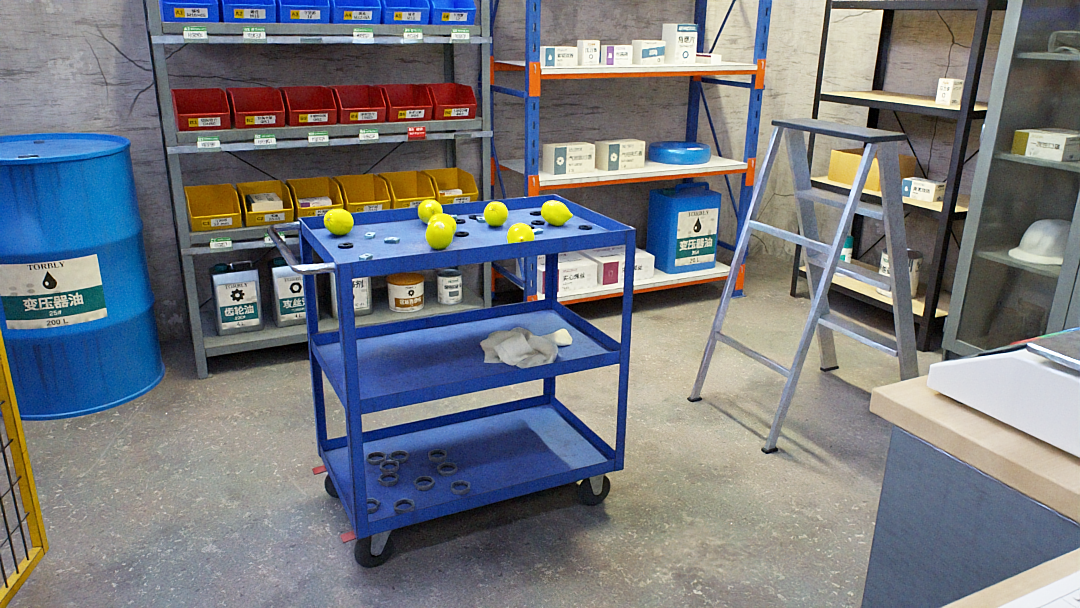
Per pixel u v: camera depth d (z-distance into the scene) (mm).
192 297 2957
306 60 3330
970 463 840
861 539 2184
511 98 3782
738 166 3797
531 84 3210
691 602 1939
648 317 3761
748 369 3224
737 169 3805
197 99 3001
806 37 4315
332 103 3044
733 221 4613
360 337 2264
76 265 2644
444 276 3496
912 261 3546
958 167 3161
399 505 2071
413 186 3475
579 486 2284
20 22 2869
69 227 2603
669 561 2083
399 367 2089
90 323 2719
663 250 3904
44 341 2660
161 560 2057
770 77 4421
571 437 2417
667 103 4175
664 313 3815
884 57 3862
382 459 2256
